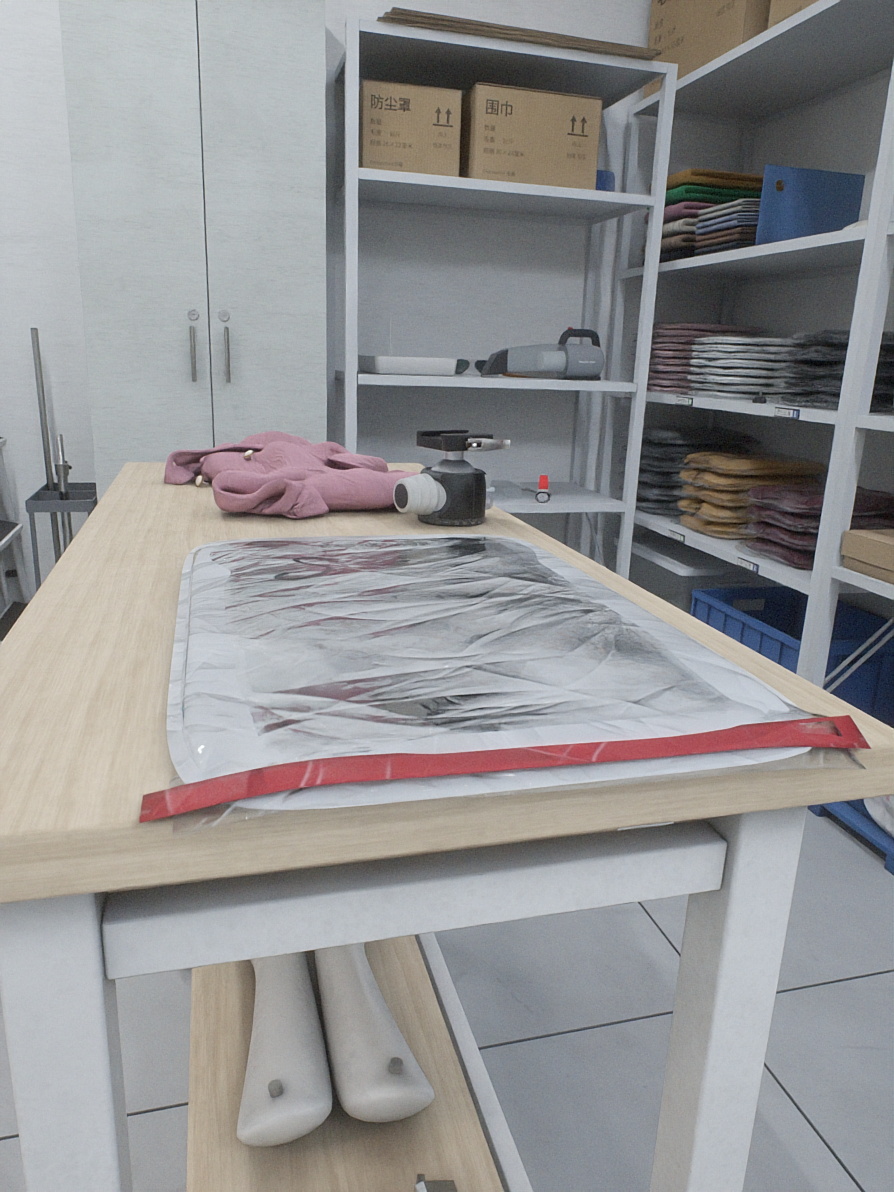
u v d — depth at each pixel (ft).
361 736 1.197
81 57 6.356
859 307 5.847
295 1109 2.712
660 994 4.678
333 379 8.814
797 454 8.753
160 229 6.805
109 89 6.457
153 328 6.988
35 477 8.412
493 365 8.152
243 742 1.167
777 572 6.812
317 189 7.030
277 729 1.206
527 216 8.968
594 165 7.700
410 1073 2.909
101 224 6.686
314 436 7.571
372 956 3.835
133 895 1.265
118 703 1.375
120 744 1.236
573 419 9.747
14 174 7.681
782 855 1.475
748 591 8.353
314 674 1.408
